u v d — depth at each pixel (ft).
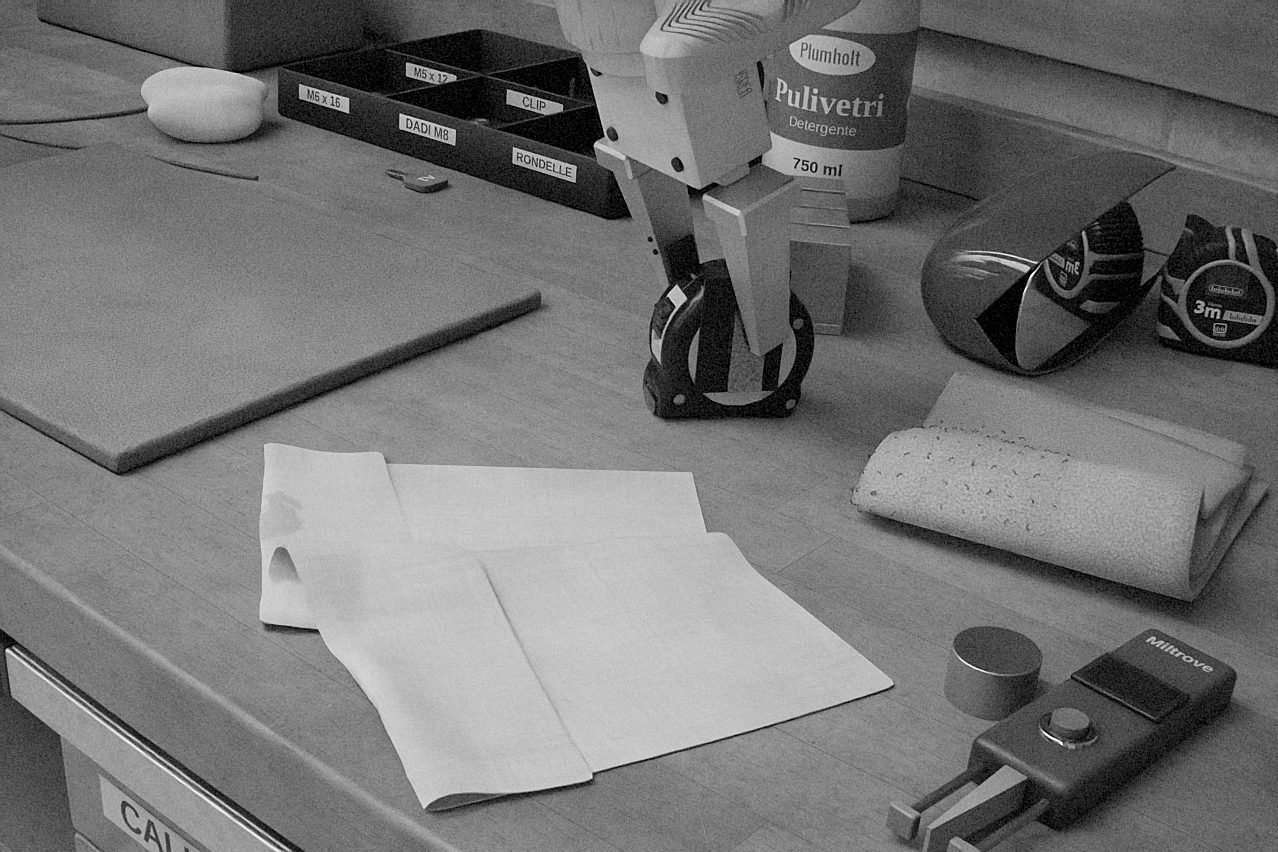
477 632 1.844
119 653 1.816
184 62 4.122
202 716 1.737
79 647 1.877
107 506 2.060
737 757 1.686
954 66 3.491
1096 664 1.767
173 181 3.148
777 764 1.680
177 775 1.845
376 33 4.477
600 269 2.943
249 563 1.963
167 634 1.812
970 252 2.612
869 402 2.504
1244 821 1.624
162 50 4.153
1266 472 2.374
